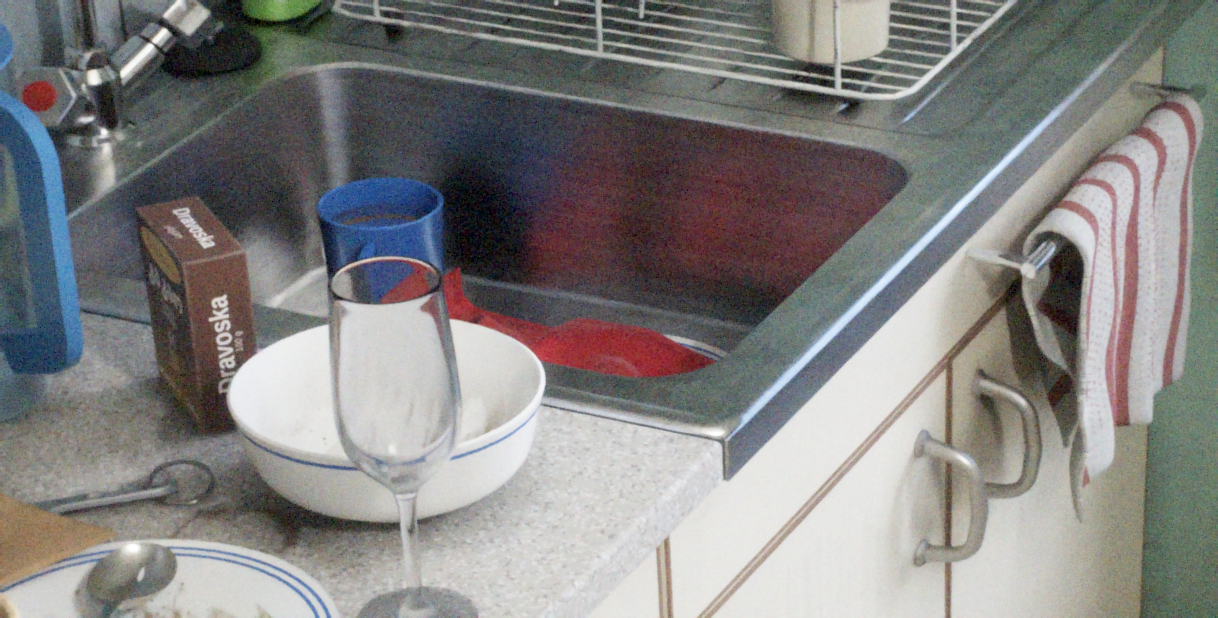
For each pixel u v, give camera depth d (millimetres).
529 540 1796
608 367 2240
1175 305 2503
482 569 1772
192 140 2269
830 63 2307
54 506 1829
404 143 2380
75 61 2233
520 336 2254
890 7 2436
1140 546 2788
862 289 2034
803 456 2101
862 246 2088
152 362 1987
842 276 2053
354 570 1776
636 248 2332
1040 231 2287
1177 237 2470
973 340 2327
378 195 2355
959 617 2427
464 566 1775
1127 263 2405
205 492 1844
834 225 2254
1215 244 2651
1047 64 2322
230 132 2306
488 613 1735
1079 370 2321
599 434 1893
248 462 1879
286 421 1868
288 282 2394
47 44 2288
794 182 2253
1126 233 2390
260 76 2352
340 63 2369
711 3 2454
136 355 1995
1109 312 2362
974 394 2345
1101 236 2322
